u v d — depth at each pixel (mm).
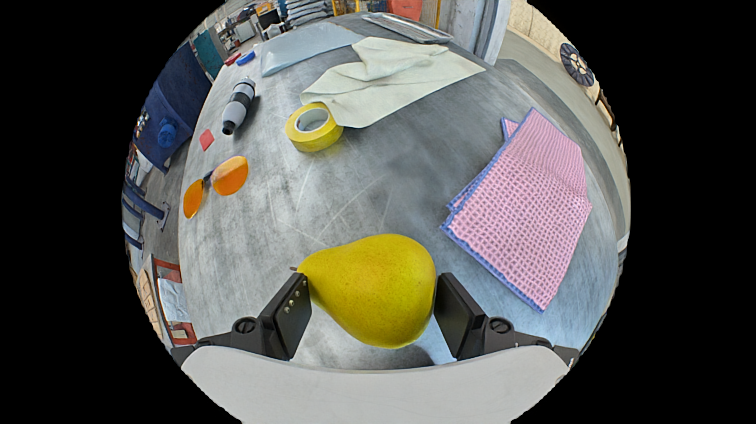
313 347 114
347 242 144
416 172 165
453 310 72
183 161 1412
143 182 1539
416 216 149
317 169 173
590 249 117
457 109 196
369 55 238
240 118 204
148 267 522
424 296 72
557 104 1411
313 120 199
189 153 215
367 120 192
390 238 92
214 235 154
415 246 89
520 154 153
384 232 146
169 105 868
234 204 166
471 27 1093
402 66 221
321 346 114
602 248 112
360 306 68
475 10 885
